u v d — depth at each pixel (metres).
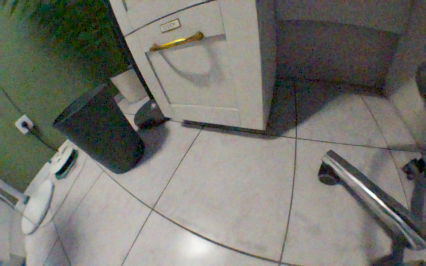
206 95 0.341
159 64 0.317
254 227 0.242
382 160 0.265
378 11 0.277
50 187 0.331
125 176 0.384
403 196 0.178
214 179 0.344
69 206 0.291
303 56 0.585
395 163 0.243
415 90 0.263
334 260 0.153
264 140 0.413
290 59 0.621
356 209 0.209
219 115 0.367
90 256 0.180
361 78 0.524
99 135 0.289
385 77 0.455
